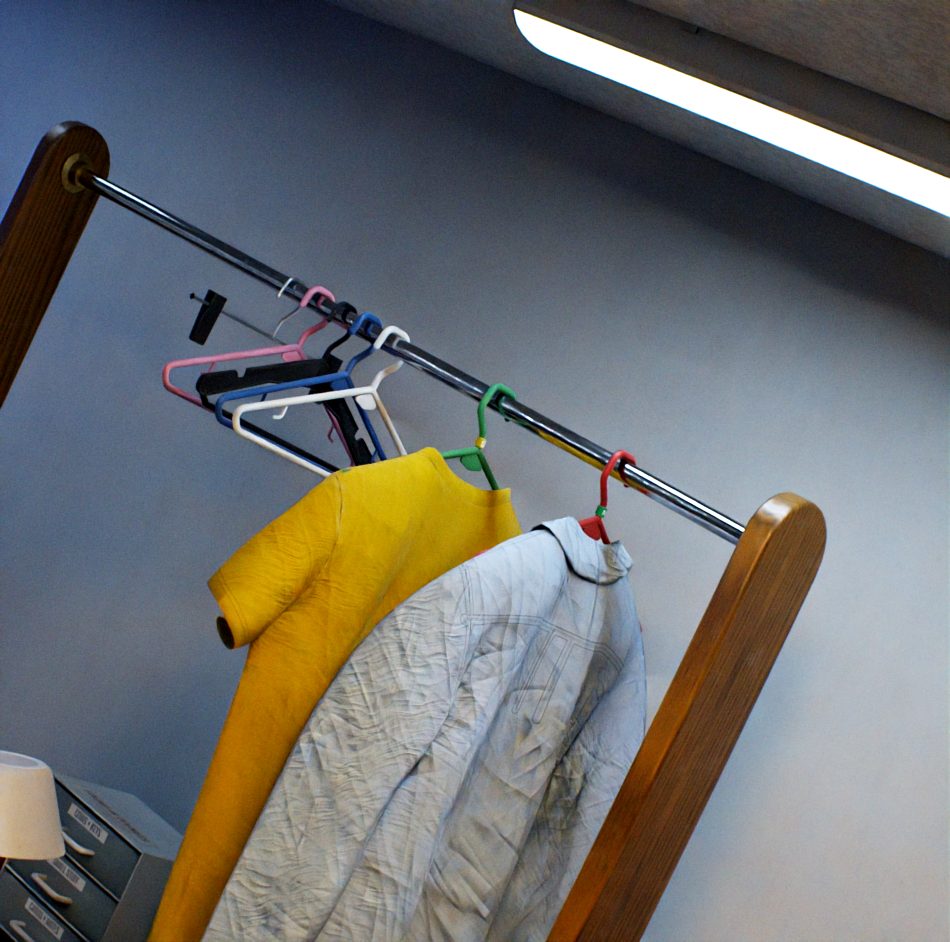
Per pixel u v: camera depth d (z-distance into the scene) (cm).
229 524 396.6
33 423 434.0
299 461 309.7
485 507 302.4
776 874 317.3
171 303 419.9
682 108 328.4
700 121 330.6
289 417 394.9
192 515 402.5
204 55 432.8
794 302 340.4
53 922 360.8
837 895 310.9
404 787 273.5
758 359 341.6
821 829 315.1
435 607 268.4
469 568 269.7
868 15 221.9
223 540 396.5
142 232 429.8
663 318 353.8
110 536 413.4
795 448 333.8
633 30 275.1
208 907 289.7
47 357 436.6
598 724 304.5
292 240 405.7
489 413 369.2
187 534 402.0
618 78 283.1
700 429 344.5
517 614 275.7
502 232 377.5
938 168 244.4
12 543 428.7
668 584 340.7
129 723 398.5
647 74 274.6
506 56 369.0
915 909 303.4
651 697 337.2
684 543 340.9
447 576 269.1
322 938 272.0
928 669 311.8
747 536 265.4
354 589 288.7
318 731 269.1
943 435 319.8
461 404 373.1
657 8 272.4
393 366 315.7
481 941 287.5
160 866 356.8
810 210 342.9
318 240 401.9
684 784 269.3
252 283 408.8
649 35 273.4
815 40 244.2
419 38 400.4
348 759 267.4
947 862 302.5
